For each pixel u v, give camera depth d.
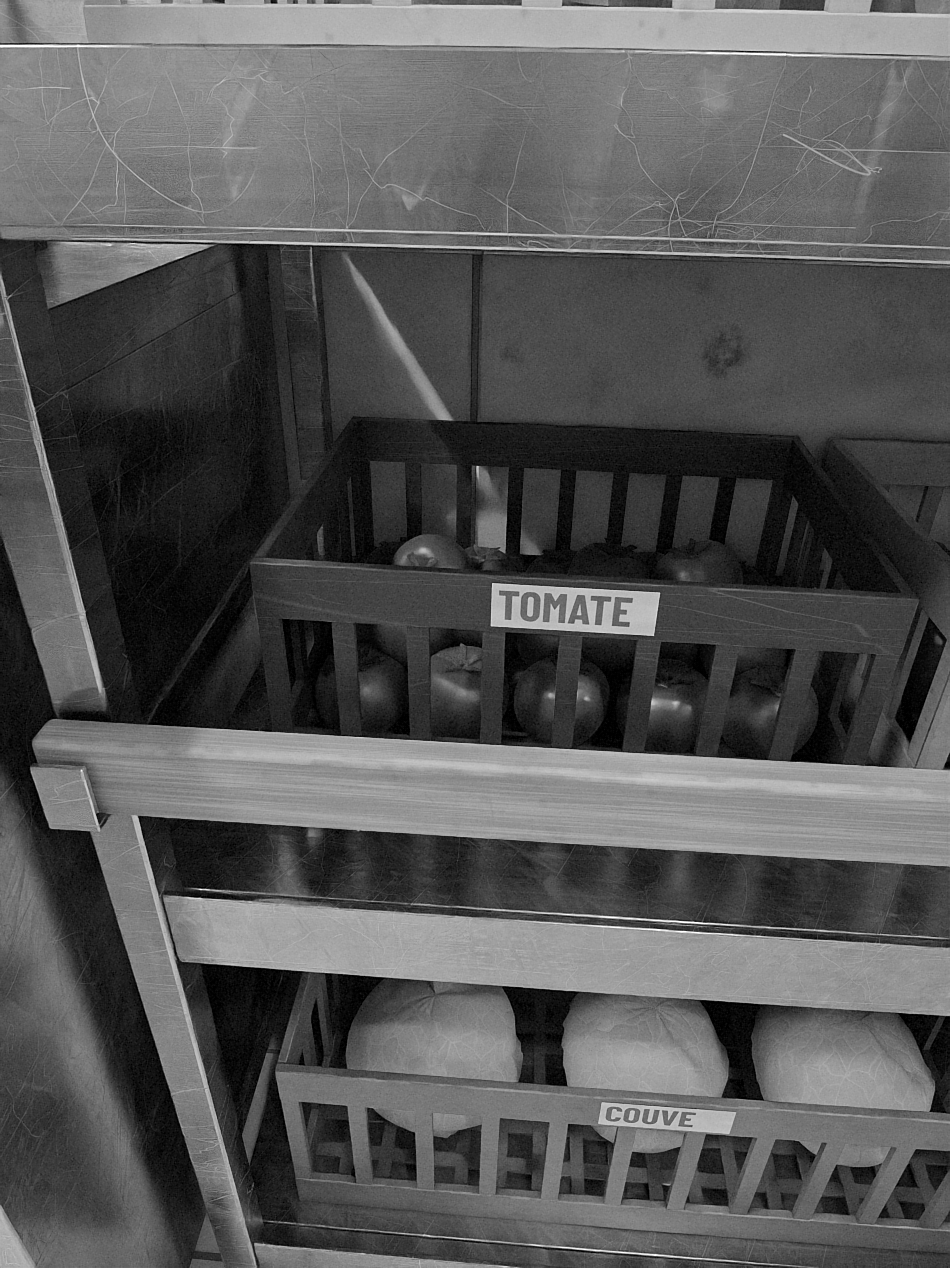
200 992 0.551
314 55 0.268
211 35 0.306
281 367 0.822
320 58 0.268
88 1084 0.508
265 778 0.393
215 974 0.726
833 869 0.538
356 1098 0.657
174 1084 0.575
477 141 0.277
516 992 0.925
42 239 0.304
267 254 0.769
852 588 0.578
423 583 0.516
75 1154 0.495
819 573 0.807
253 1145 0.925
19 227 0.301
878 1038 0.729
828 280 0.747
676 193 0.281
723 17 0.293
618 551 0.713
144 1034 0.586
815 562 0.668
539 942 0.477
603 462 0.768
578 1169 0.767
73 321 0.450
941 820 0.377
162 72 0.273
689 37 0.296
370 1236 0.727
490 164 0.280
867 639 0.508
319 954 0.496
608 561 0.689
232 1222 0.674
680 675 0.606
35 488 0.350
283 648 0.553
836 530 0.616
